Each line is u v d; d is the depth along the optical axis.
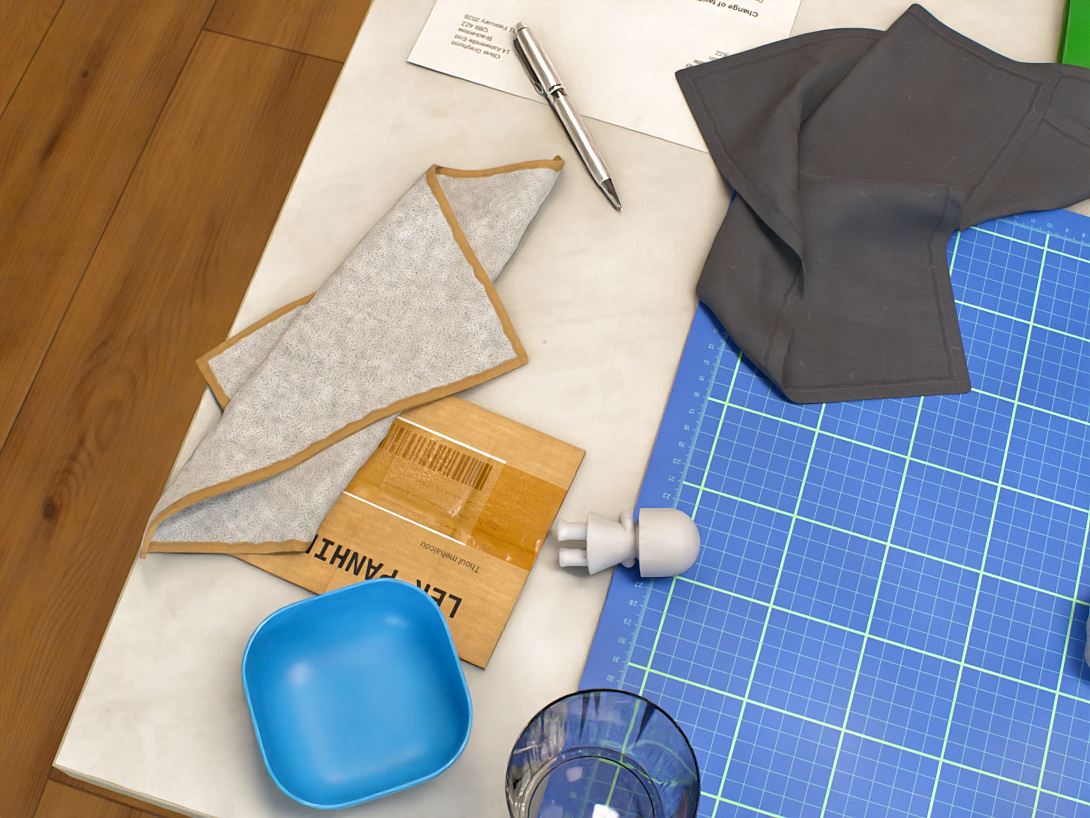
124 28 1.781
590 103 0.864
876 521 0.758
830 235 0.806
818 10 0.896
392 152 0.848
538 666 0.727
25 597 1.486
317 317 0.787
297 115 1.731
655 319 0.807
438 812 0.697
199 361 0.791
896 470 0.770
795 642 0.731
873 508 0.761
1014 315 0.808
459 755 0.665
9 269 1.641
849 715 0.716
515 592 0.738
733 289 0.798
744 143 0.844
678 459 0.770
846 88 0.858
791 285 0.807
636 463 0.772
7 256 1.648
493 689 0.722
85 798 1.405
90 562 1.503
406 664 0.721
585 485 0.767
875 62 0.869
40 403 1.574
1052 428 0.781
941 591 0.743
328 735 0.706
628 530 0.728
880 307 0.807
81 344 1.604
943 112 0.863
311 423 0.765
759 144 0.821
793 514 0.759
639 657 0.727
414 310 0.797
